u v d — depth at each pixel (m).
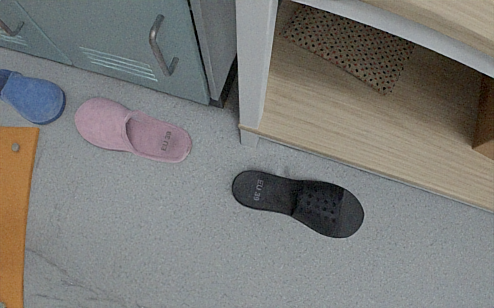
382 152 0.549
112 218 0.642
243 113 0.505
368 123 0.561
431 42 0.225
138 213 0.646
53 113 0.665
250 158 0.677
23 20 0.478
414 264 0.625
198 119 0.696
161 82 0.575
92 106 0.645
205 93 0.565
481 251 0.629
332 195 0.605
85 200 0.650
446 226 0.644
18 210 0.626
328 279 0.619
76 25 0.449
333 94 0.573
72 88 0.712
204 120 0.695
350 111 0.566
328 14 0.597
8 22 0.502
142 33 0.422
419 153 0.549
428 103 0.573
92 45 0.506
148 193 0.656
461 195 0.531
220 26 0.468
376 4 0.206
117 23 0.413
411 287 0.613
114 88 0.712
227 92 0.690
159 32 0.407
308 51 0.594
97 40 0.482
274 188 0.636
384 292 0.611
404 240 0.637
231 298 0.608
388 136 0.556
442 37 0.215
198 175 0.667
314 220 0.591
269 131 0.555
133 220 0.642
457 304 0.600
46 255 0.618
